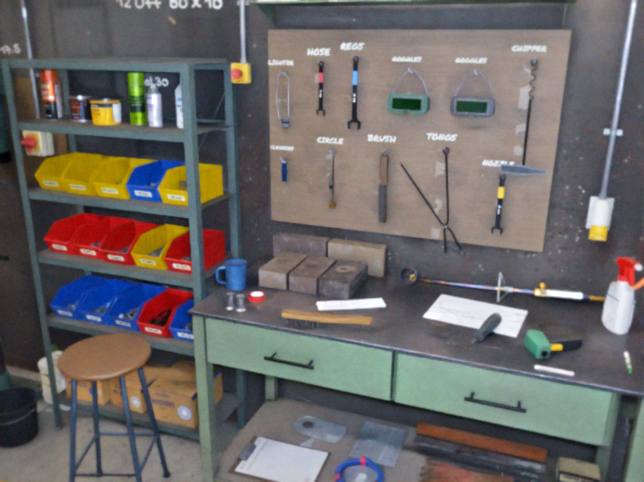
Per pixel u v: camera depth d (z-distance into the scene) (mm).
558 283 2124
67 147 2713
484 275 2210
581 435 1624
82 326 2559
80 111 2387
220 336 1965
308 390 2646
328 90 2190
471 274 2228
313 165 2298
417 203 2196
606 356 1708
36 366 3239
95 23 2485
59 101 2428
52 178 2415
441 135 2093
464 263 2225
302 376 1895
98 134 2230
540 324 1903
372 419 2536
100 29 2485
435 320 1922
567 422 1627
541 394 1630
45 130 2314
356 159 2229
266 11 2127
